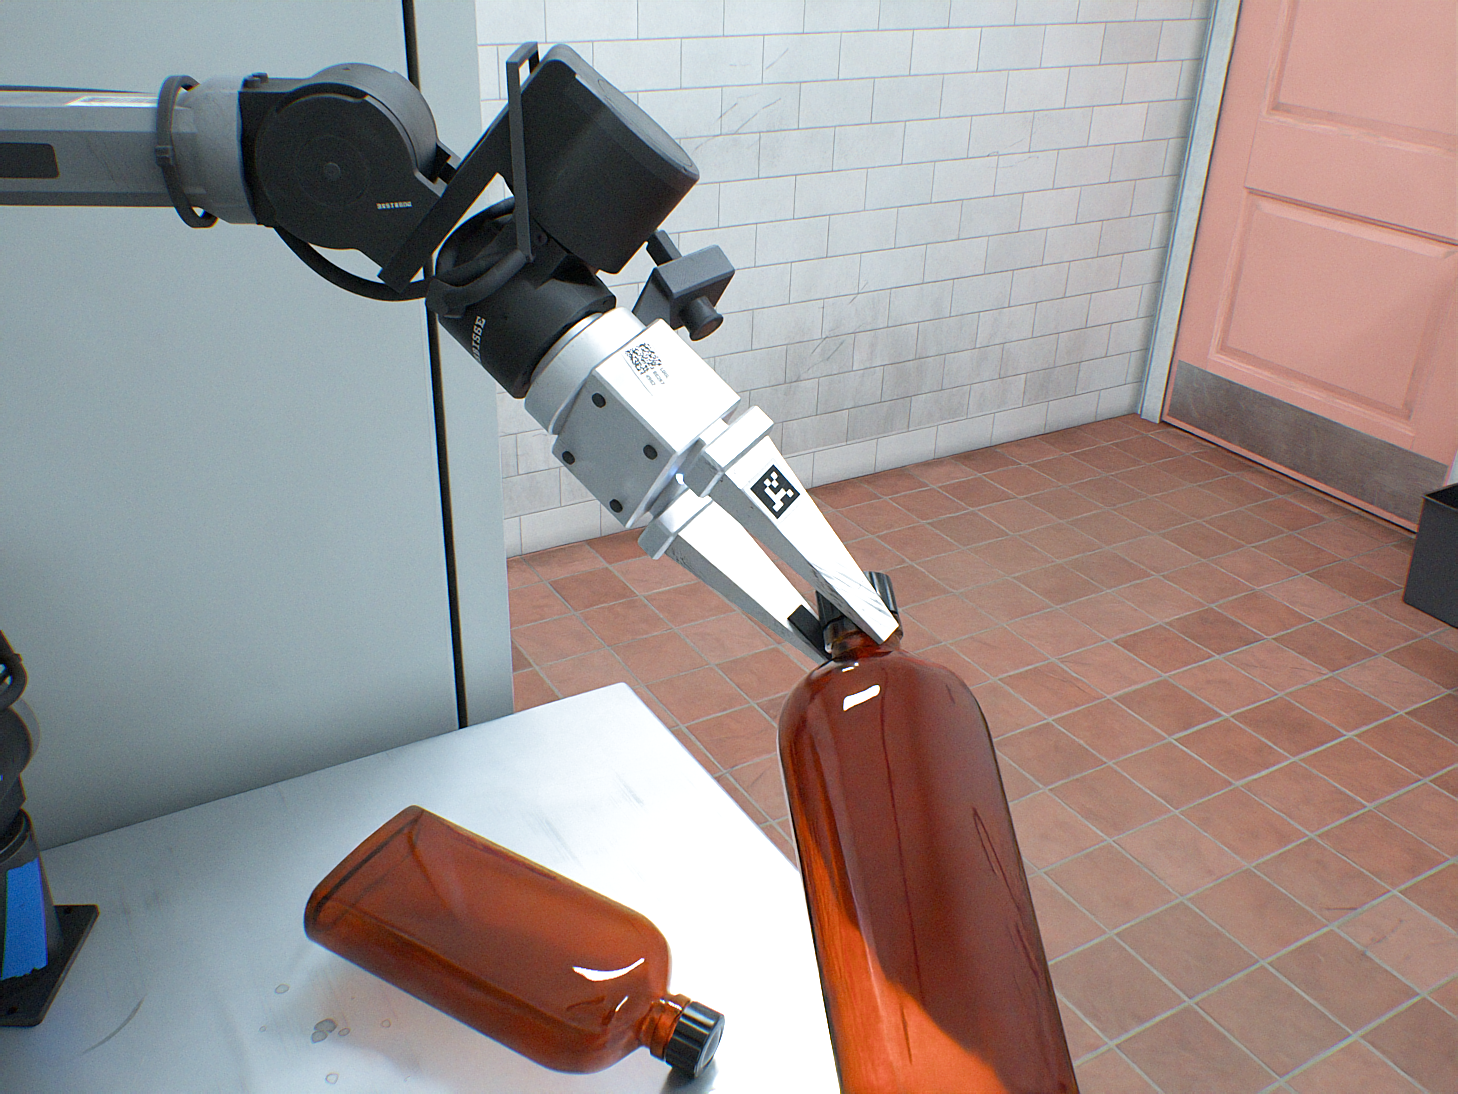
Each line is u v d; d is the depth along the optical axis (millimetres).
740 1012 674
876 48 2946
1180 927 2010
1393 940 2000
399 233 491
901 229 3193
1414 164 3045
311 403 767
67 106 481
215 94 483
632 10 2618
